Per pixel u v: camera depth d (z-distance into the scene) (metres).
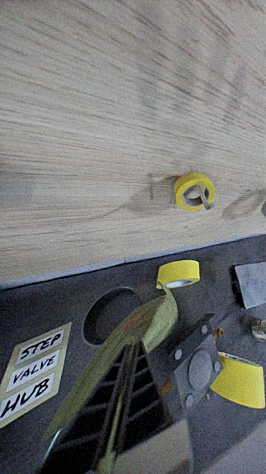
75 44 0.073
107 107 0.097
